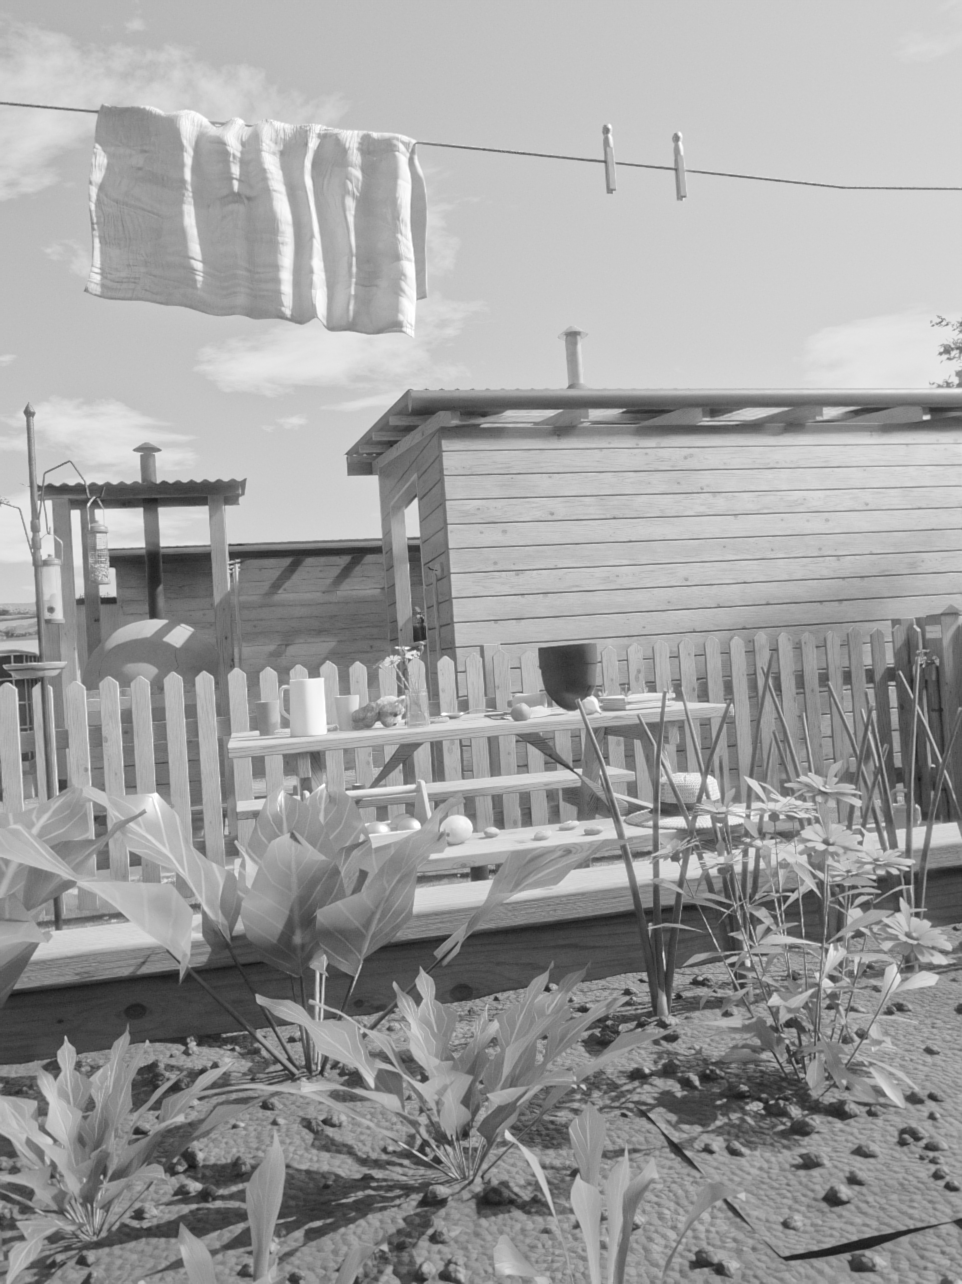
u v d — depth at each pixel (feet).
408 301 4.824
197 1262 1.021
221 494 19.213
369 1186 1.739
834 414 20.276
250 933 2.146
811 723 15.017
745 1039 2.055
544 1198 1.657
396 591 22.037
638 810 10.742
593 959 2.785
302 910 2.142
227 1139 1.921
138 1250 1.586
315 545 29.695
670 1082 2.073
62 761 30.494
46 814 2.721
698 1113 1.928
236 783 13.040
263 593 30.186
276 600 30.269
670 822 8.477
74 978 2.434
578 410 16.565
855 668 15.231
